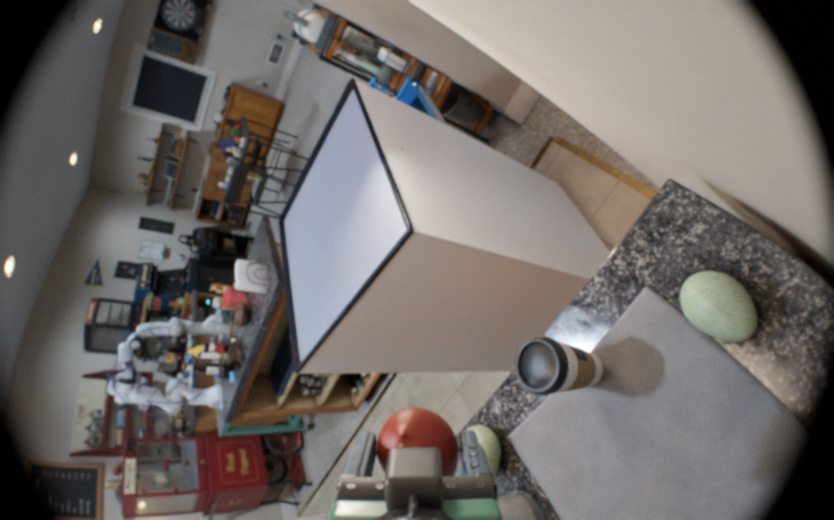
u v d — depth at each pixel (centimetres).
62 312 351.0
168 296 399.9
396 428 23.9
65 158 364.7
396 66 157.6
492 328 112.7
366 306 83.4
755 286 33.9
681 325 38.9
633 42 18.8
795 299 30.7
